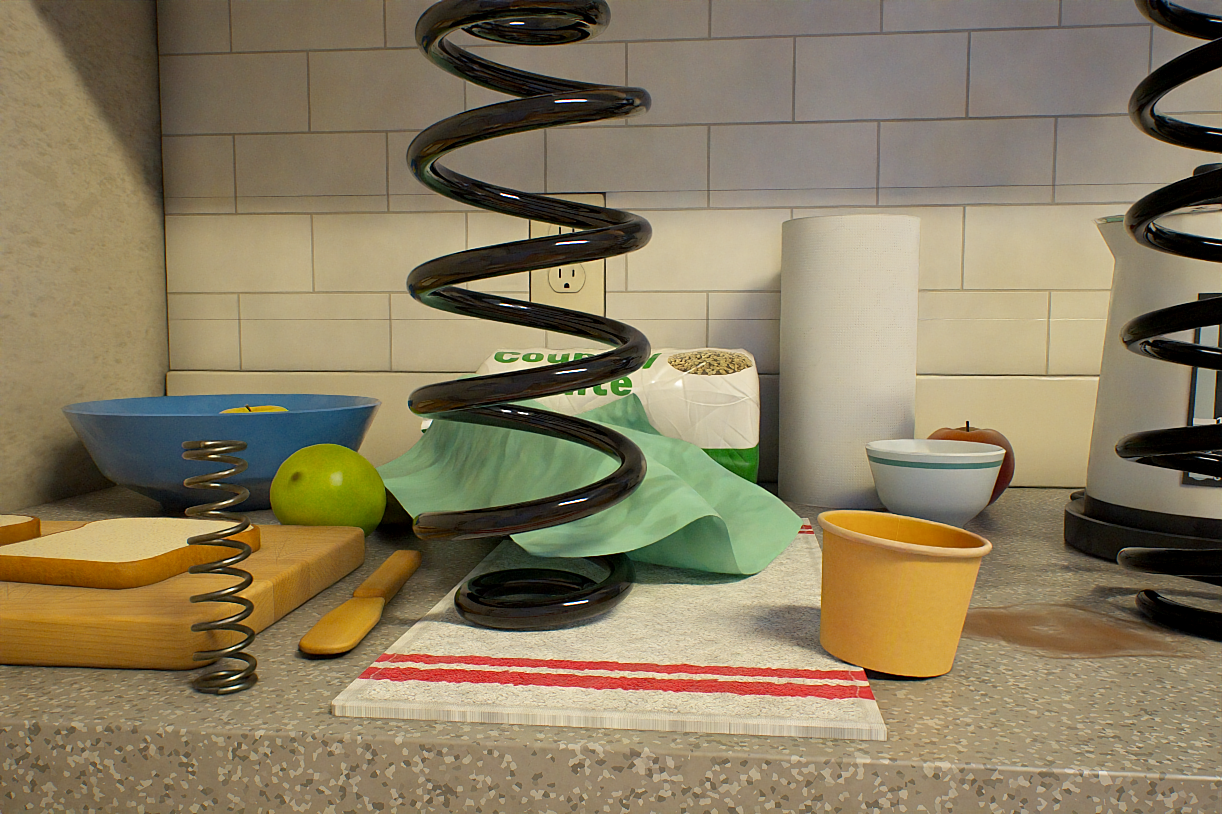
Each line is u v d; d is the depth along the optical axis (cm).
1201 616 45.4
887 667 39.6
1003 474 75.4
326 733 34.5
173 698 37.8
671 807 33.2
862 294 77.7
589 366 41.8
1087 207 88.7
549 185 93.7
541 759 33.6
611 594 45.7
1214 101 86.8
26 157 79.2
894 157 90.1
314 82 95.4
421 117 94.5
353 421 78.0
